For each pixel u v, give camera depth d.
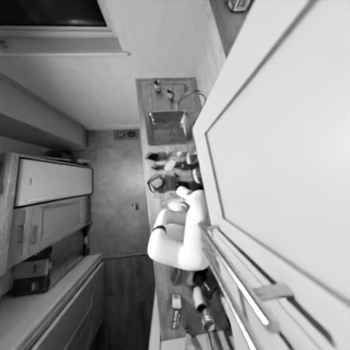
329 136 0.063
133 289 1.424
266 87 0.095
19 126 0.983
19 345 0.666
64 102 1.176
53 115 1.206
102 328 1.333
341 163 0.060
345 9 0.052
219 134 0.182
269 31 0.080
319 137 0.067
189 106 0.943
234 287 0.189
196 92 0.554
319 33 0.061
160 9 0.590
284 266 0.093
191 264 0.251
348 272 0.063
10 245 0.749
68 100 1.153
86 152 1.734
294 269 0.086
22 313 0.840
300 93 0.073
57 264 1.107
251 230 0.138
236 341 0.211
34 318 0.801
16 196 0.804
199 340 0.627
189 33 0.697
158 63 0.861
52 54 0.730
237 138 0.140
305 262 0.084
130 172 1.708
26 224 0.845
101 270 1.384
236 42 0.112
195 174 0.729
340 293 0.067
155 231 0.367
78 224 1.305
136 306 1.391
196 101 0.956
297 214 0.084
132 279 1.444
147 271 1.469
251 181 0.127
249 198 0.133
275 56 0.085
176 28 0.669
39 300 0.929
